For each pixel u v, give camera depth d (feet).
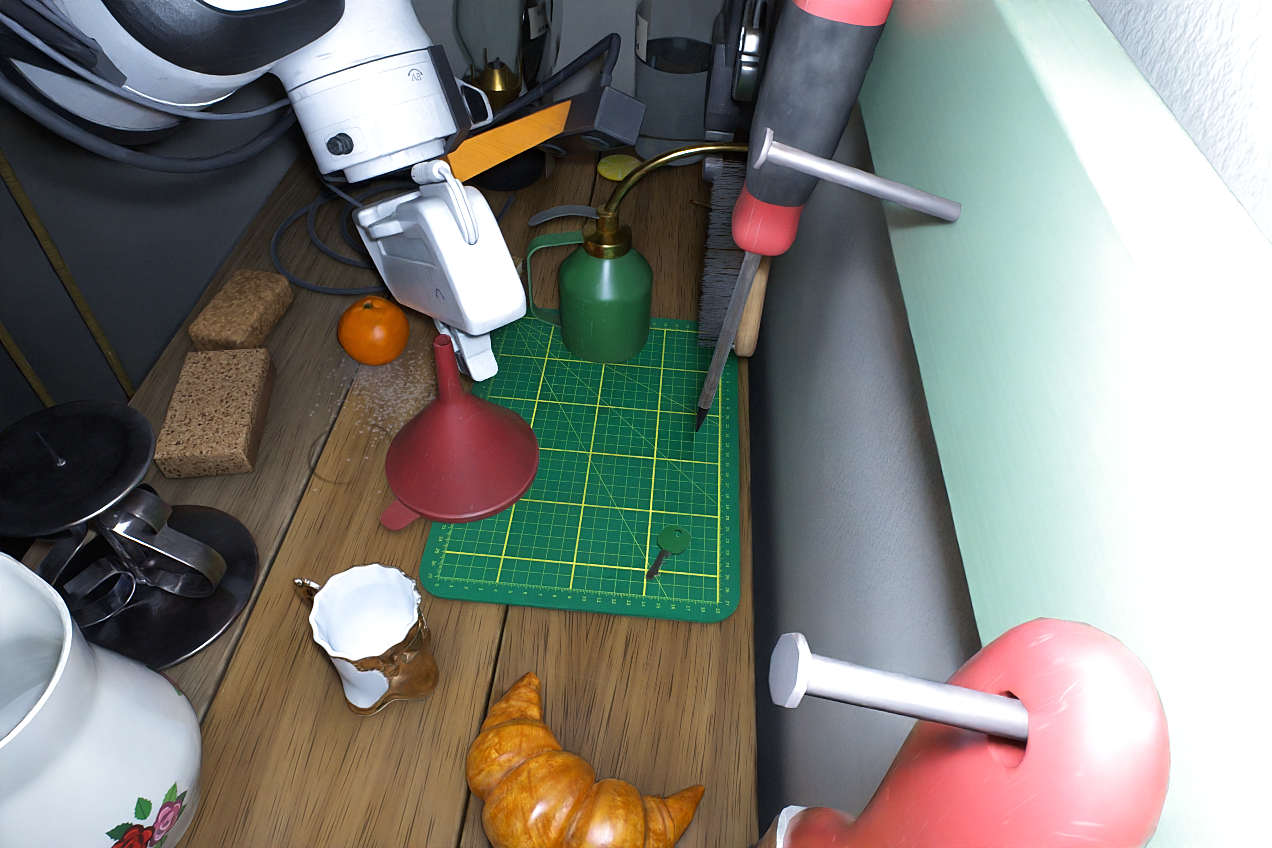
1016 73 0.477
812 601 1.434
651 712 1.628
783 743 1.585
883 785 0.438
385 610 1.656
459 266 1.380
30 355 4.664
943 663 0.809
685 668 1.694
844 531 1.250
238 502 1.927
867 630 1.081
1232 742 0.262
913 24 0.702
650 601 1.783
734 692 1.663
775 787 1.627
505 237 2.675
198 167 1.289
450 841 1.457
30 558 1.804
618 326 2.168
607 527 1.909
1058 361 0.397
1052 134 0.425
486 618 1.753
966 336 0.519
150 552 1.682
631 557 1.857
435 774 1.533
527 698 1.554
